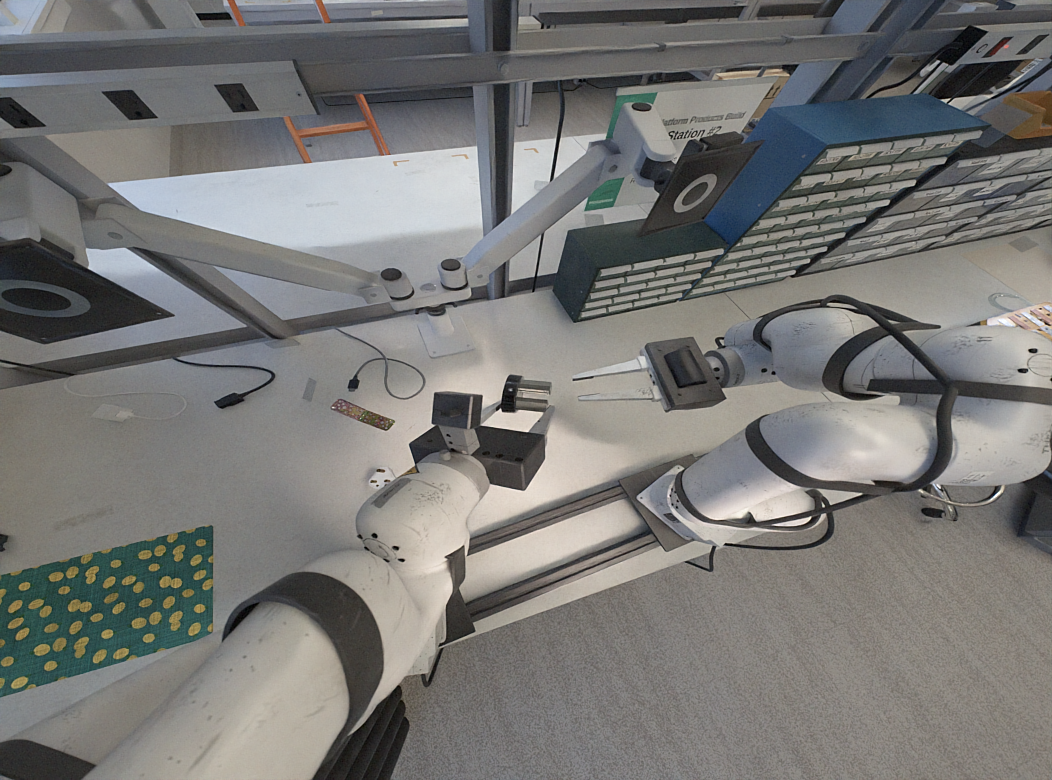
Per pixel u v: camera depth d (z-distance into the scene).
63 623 0.533
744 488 0.298
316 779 0.657
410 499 0.253
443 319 0.753
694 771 1.046
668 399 0.461
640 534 0.630
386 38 0.400
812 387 0.367
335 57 0.404
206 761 0.119
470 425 0.301
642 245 0.698
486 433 0.375
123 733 0.207
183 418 0.706
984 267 1.062
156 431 0.690
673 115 0.534
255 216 1.021
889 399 0.810
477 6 0.369
